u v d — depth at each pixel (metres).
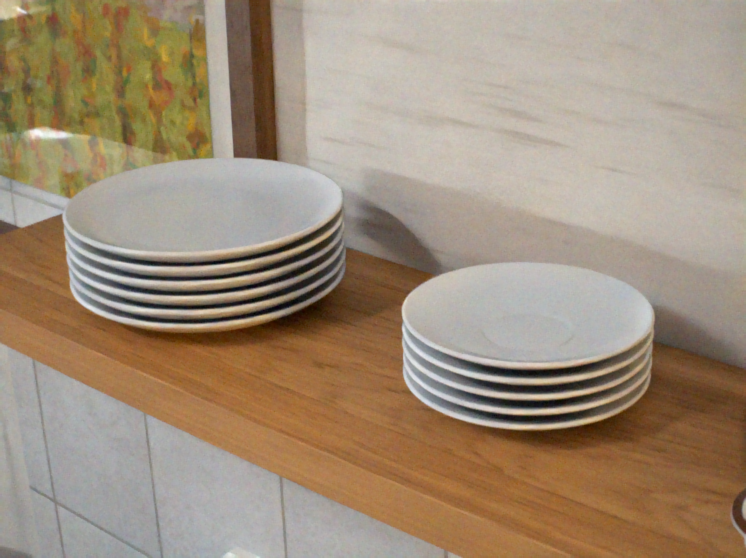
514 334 0.656
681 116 0.679
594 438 0.635
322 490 0.640
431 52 0.775
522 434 0.641
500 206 0.777
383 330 0.752
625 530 0.562
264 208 0.794
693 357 0.710
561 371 0.625
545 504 0.584
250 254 0.722
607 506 0.580
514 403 0.630
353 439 0.641
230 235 0.755
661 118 0.688
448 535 0.591
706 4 0.649
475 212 0.791
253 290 0.722
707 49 0.657
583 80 0.712
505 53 0.741
